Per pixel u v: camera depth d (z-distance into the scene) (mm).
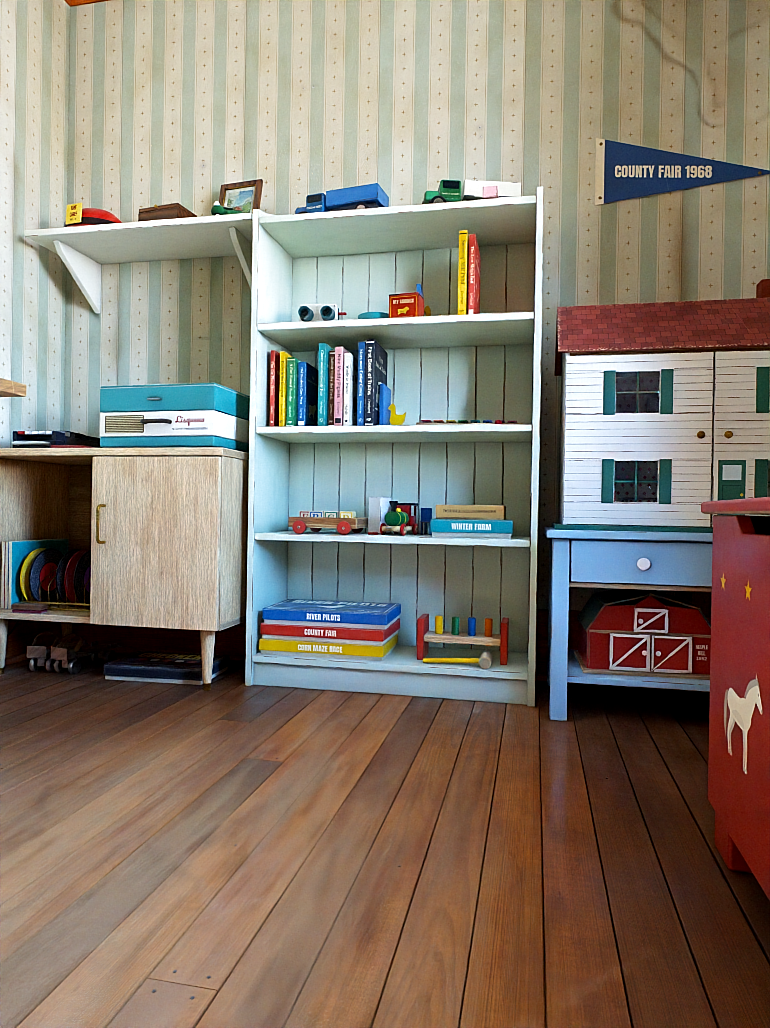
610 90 2019
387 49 2158
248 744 1436
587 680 1638
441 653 1986
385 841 1024
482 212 1818
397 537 1829
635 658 1669
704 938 802
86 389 2380
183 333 2304
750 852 843
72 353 2392
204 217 2006
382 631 1857
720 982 726
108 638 2341
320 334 1948
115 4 2357
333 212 1866
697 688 1587
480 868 951
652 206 1995
